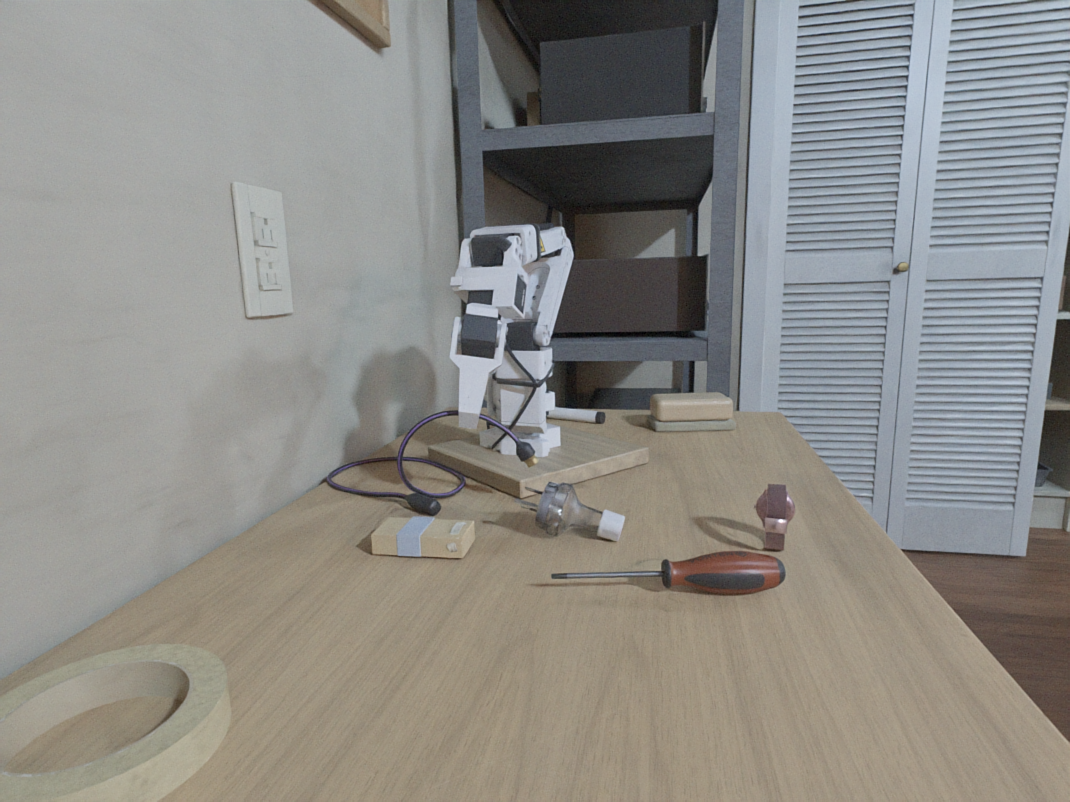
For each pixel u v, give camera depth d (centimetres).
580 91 109.8
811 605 39.5
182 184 49.3
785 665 33.5
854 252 221.4
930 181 212.1
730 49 99.2
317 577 45.0
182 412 49.6
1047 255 209.7
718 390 109.4
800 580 42.7
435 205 103.7
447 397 110.7
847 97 212.5
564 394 244.7
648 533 51.1
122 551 44.3
